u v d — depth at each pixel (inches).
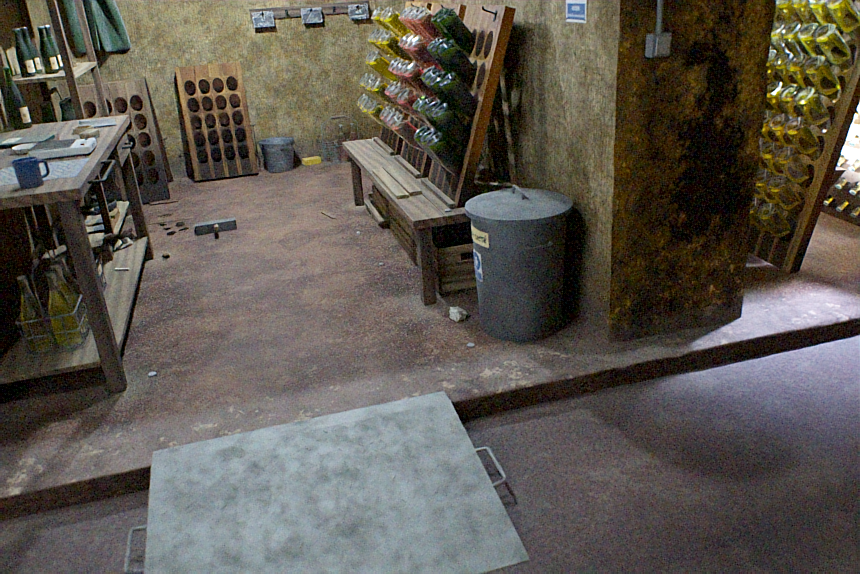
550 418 99.75
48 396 107.71
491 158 147.49
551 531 79.66
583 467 89.49
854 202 150.38
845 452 88.96
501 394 101.11
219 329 125.37
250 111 230.40
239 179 224.64
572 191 114.30
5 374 103.15
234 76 220.52
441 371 107.02
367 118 241.44
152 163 219.66
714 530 78.21
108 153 120.36
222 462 89.82
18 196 92.85
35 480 88.80
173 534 80.10
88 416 101.76
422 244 124.40
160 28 214.70
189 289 143.30
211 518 81.95
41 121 173.65
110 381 106.47
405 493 84.38
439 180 136.25
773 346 112.22
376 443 91.98
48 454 93.80
